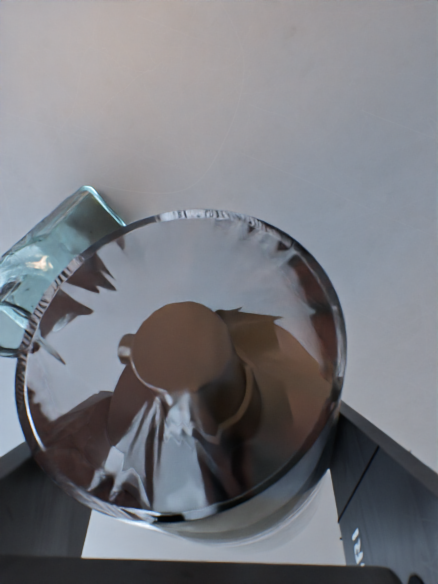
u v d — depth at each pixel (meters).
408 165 0.261
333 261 0.289
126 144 0.257
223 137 0.255
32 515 0.074
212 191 0.269
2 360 0.329
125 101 0.247
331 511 0.401
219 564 0.053
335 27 0.229
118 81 0.242
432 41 0.232
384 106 0.246
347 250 0.286
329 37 0.231
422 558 0.064
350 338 0.316
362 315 0.307
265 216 0.276
